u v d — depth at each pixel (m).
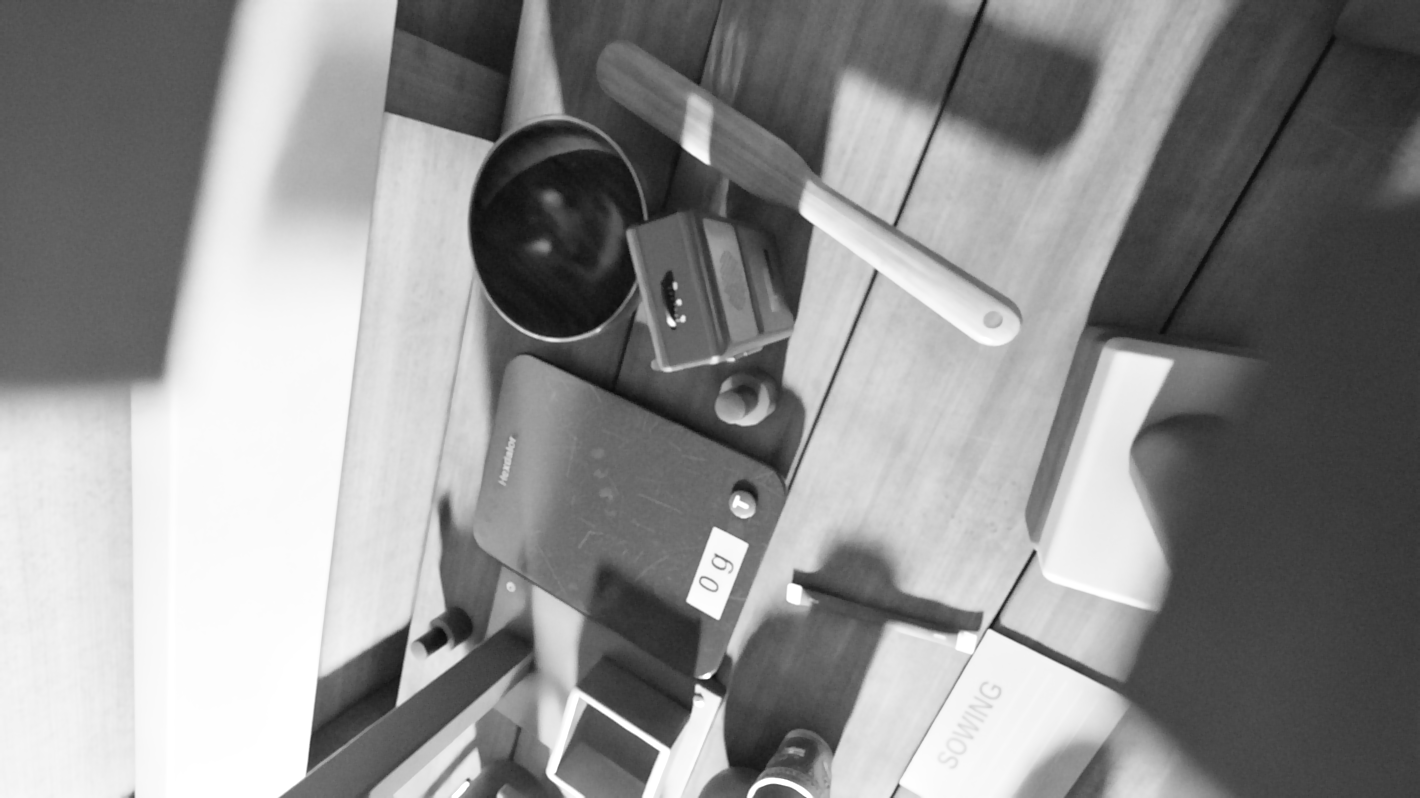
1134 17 0.272
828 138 0.333
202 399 0.314
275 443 0.361
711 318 0.256
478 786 0.513
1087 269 0.297
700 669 0.416
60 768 0.372
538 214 0.380
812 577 0.388
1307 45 0.252
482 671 0.447
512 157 0.347
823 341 0.356
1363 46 0.245
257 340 0.327
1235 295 0.277
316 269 0.340
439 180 0.444
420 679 0.570
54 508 0.315
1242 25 0.258
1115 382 0.235
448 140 0.437
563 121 0.319
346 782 0.349
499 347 0.454
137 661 0.375
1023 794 0.358
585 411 0.412
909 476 0.351
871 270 0.338
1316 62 0.254
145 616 0.359
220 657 0.388
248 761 0.447
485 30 0.427
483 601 0.515
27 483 0.301
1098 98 0.283
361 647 0.581
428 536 0.527
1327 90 0.252
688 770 0.445
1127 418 0.235
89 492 0.326
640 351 0.407
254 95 0.280
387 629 0.606
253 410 0.341
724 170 0.325
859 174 0.330
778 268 0.343
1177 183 0.277
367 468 0.496
